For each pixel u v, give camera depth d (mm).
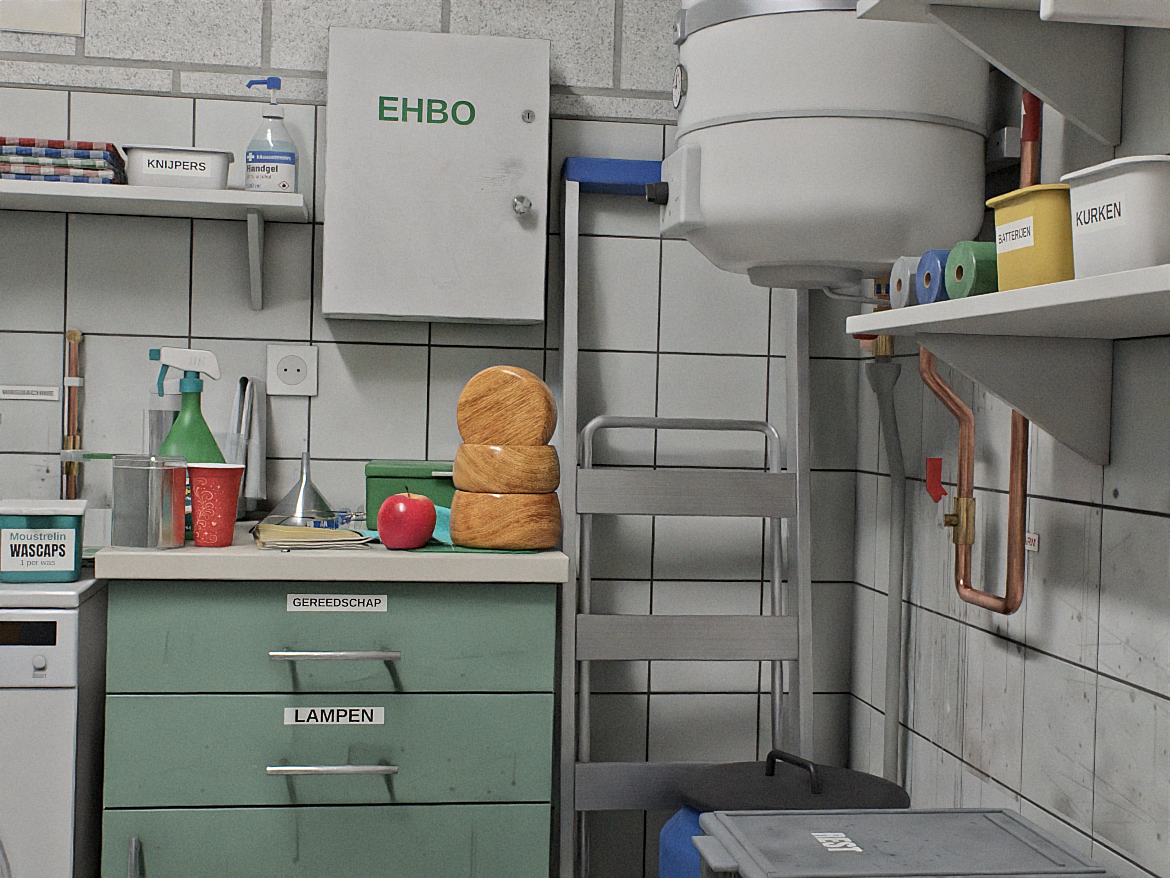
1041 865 1731
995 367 1806
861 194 1959
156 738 2007
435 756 2061
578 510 2537
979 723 2191
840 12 1955
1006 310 1409
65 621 1961
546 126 2507
